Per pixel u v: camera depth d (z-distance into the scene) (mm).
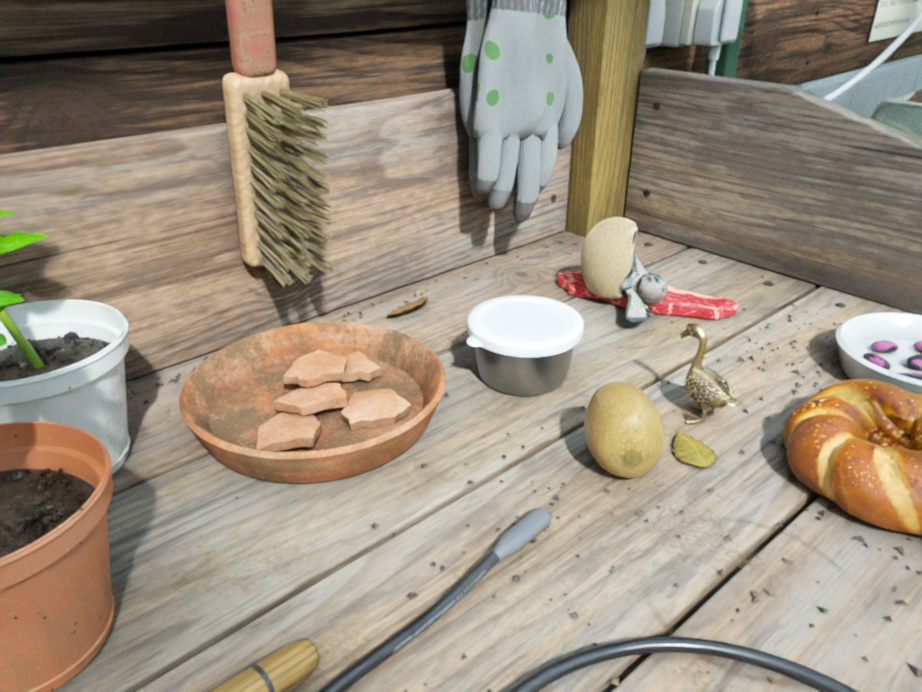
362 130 546
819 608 329
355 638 315
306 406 432
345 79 563
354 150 548
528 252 702
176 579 345
